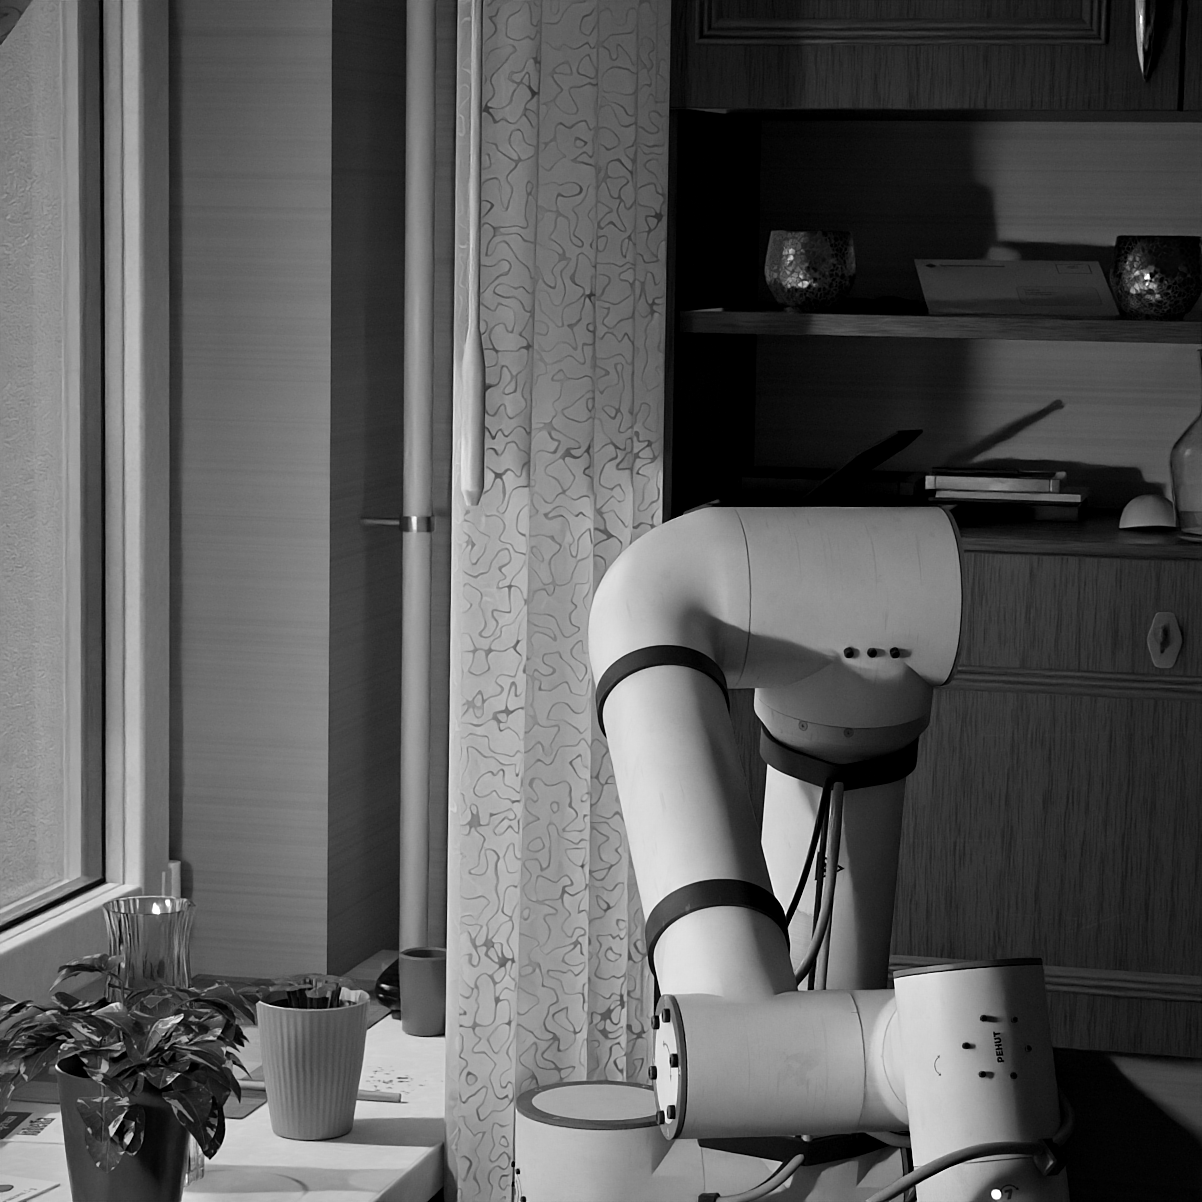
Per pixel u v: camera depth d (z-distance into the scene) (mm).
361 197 3208
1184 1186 3243
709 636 2169
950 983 1815
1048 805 2876
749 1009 1905
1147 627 2840
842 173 3217
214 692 3207
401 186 3323
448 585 3370
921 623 2197
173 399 3186
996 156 3181
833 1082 1896
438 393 3352
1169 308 2862
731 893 1970
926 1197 1819
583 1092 2383
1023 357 3194
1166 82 2789
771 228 3239
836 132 3214
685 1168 2322
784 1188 2330
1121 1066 3245
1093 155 3159
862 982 2298
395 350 3327
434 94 3186
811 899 2271
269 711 3196
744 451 3224
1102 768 2862
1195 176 3139
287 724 3193
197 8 3139
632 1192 2311
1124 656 2847
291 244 3141
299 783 3196
